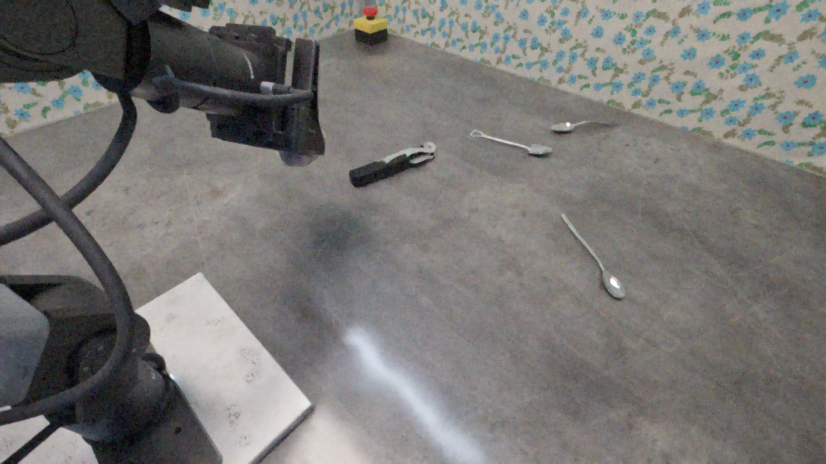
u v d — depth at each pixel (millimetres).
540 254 470
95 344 225
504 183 573
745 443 318
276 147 326
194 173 583
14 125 654
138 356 255
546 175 589
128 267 448
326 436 319
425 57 939
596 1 677
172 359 354
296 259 460
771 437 322
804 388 352
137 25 200
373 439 318
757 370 364
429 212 524
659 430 325
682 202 545
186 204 531
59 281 247
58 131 669
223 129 326
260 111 305
